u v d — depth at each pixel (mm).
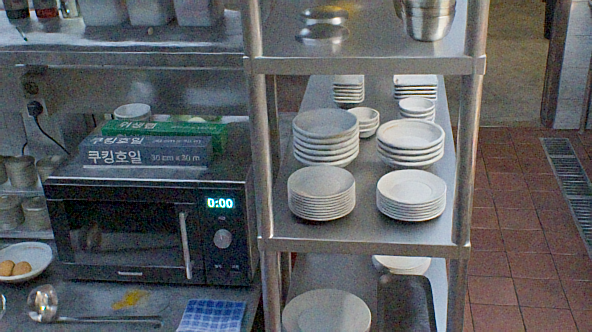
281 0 1703
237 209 1641
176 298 1731
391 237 1476
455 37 1371
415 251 1461
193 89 2010
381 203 1533
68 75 2044
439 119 2019
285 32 1456
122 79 2027
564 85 4417
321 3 1660
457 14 1518
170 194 1648
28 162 2067
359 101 2089
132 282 1799
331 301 1891
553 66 4374
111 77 2028
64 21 2072
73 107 2088
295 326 1804
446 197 1617
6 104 2114
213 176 1674
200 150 1692
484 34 1249
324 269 2068
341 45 1360
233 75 1975
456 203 1405
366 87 2277
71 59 1811
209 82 1994
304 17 1509
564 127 4538
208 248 1703
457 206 1405
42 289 1688
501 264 3250
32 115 2026
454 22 1464
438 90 2224
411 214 1495
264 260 1523
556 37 4317
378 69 1297
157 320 1659
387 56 1287
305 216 1536
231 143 1838
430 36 1334
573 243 3383
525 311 2949
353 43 1368
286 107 3967
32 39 1913
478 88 1291
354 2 1654
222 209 1648
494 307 2979
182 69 1989
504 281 3135
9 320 1688
